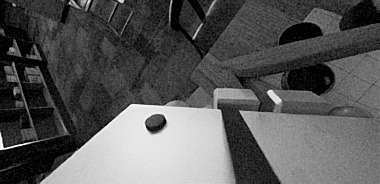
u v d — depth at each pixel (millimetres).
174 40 1471
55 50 3118
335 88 345
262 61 83
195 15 1346
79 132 2537
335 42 74
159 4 1577
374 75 313
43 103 2777
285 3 397
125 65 1879
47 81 3056
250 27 443
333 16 347
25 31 4303
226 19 747
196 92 668
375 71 313
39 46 3639
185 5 1403
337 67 343
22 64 2969
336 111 312
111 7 2044
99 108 2201
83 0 1318
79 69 2542
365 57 320
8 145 1953
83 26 2469
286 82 340
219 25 766
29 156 2050
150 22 1647
